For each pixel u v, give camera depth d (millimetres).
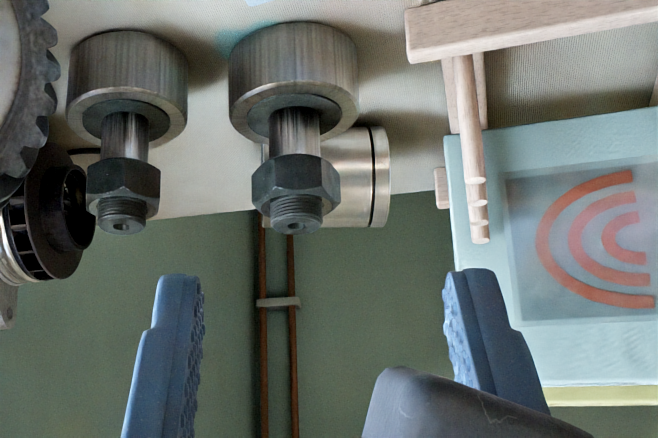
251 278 1773
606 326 384
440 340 1596
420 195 1701
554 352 390
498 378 172
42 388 870
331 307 1703
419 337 1614
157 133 427
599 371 380
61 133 507
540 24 345
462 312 190
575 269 397
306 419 1653
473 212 393
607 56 398
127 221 395
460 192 432
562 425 81
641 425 1420
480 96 409
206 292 1454
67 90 420
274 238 1802
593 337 385
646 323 378
